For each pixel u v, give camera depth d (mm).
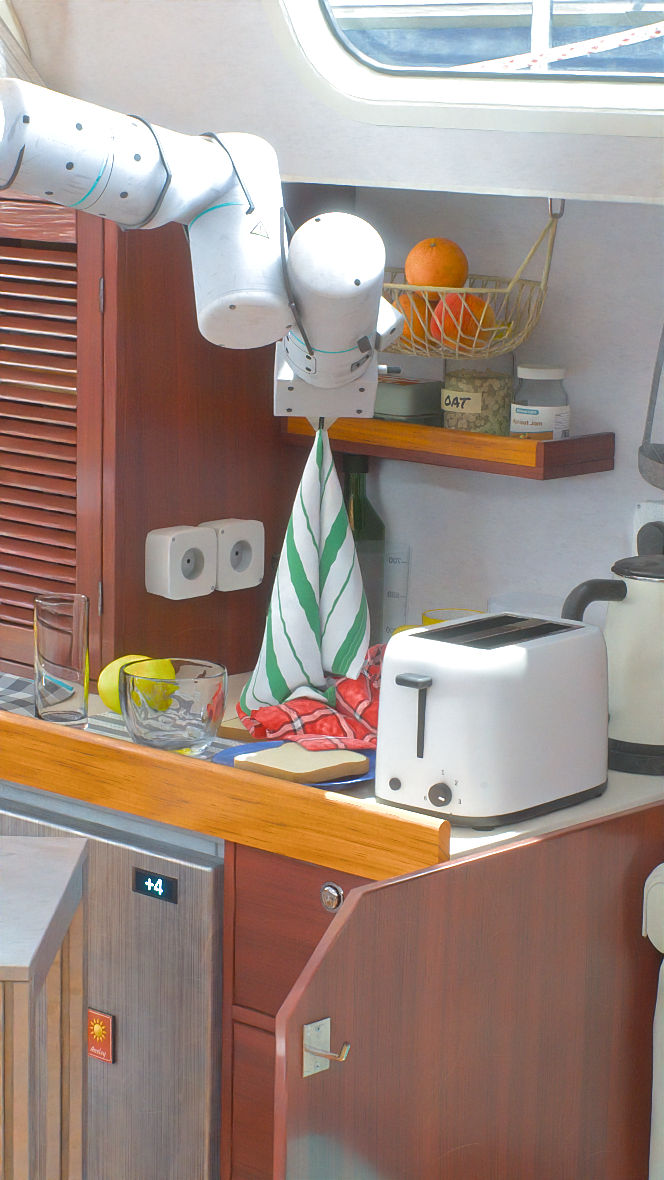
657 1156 3090
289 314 2980
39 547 3580
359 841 2925
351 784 3094
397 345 3432
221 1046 3130
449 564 3674
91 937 3223
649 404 3377
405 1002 2802
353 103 3157
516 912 2911
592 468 3443
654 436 3435
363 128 3182
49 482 3551
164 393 3500
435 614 3601
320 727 3261
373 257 2959
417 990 2813
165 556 3487
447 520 3667
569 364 3507
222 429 3581
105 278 3429
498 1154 2944
